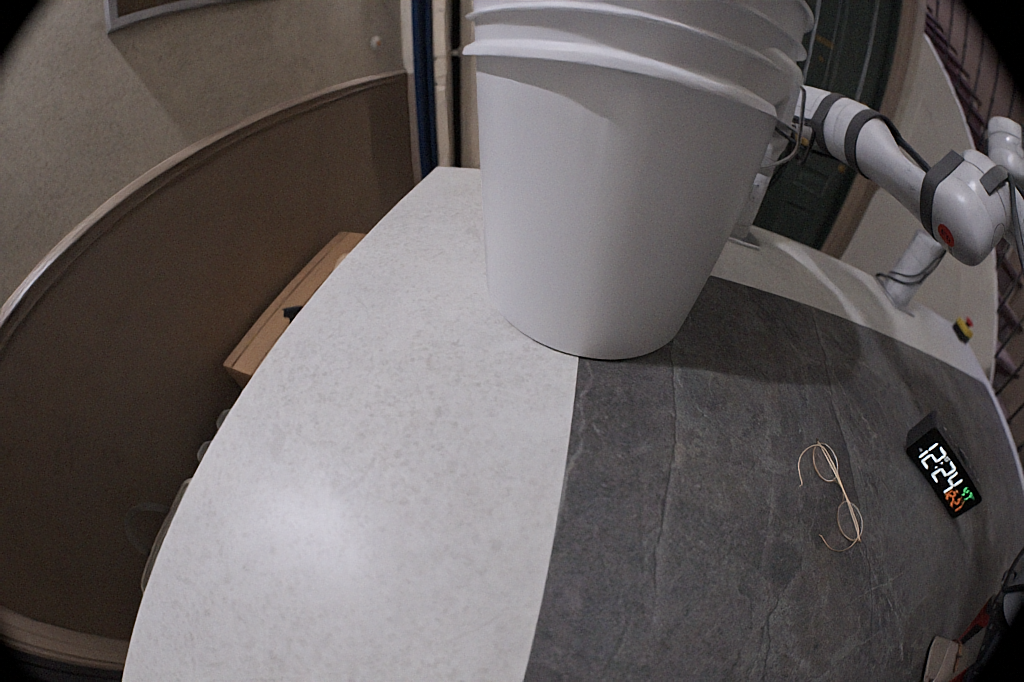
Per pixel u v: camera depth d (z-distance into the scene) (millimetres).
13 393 191
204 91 509
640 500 259
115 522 440
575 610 202
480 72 223
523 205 264
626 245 246
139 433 560
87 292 379
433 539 238
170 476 661
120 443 495
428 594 209
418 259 470
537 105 195
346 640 177
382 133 1426
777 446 285
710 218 226
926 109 479
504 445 294
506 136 233
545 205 250
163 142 465
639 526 244
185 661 124
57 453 300
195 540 203
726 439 294
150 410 599
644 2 114
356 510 248
